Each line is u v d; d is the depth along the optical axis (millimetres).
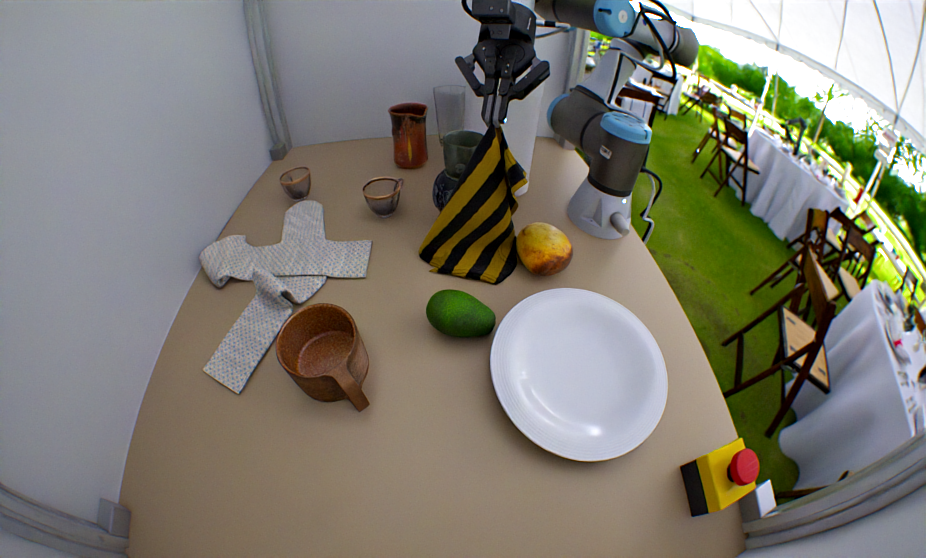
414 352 384
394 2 562
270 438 298
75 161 183
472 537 239
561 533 236
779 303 949
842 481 85
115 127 241
